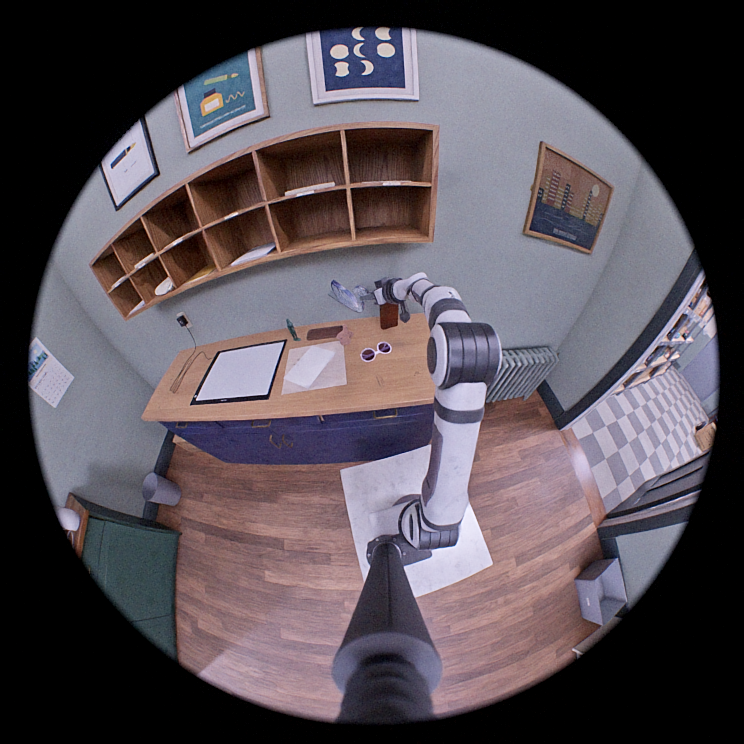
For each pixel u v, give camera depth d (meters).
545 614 0.479
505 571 0.781
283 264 0.772
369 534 0.491
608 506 0.807
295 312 0.975
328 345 0.892
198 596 0.623
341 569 0.916
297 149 0.367
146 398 1.197
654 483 0.578
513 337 1.233
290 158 0.438
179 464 1.338
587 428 1.308
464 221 0.673
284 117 0.312
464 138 0.399
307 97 0.267
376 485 0.589
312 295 0.913
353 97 0.283
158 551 0.632
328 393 0.715
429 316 0.243
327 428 0.857
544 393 1.556
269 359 0.850
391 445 1.092
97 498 0.469
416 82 0.233
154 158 0.228
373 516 0.385
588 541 0.707
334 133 0.295
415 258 0.811
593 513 0.826
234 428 0.817
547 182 0.459
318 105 0.299
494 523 1.012
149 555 0.545
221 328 0.975
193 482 1.242
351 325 0.984
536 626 0.441
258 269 0.767
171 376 0.852
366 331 0.942
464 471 0.203
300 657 0.470
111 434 0.760
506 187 0.530
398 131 0.305
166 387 0.796
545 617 0.463
